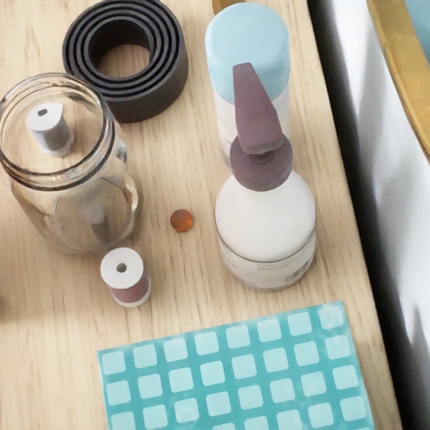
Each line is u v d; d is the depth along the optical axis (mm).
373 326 682
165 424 599
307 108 744
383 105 626
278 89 619
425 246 570
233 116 642
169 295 699
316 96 747
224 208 624
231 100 622
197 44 769
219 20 601
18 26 785
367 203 769
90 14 742
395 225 659
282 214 605
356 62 703
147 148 740
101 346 689
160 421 600
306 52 760
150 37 732
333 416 594
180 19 778
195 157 735
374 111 664
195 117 747
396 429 656
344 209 713
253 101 539
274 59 590
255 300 694
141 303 696
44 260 714
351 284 693
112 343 689
